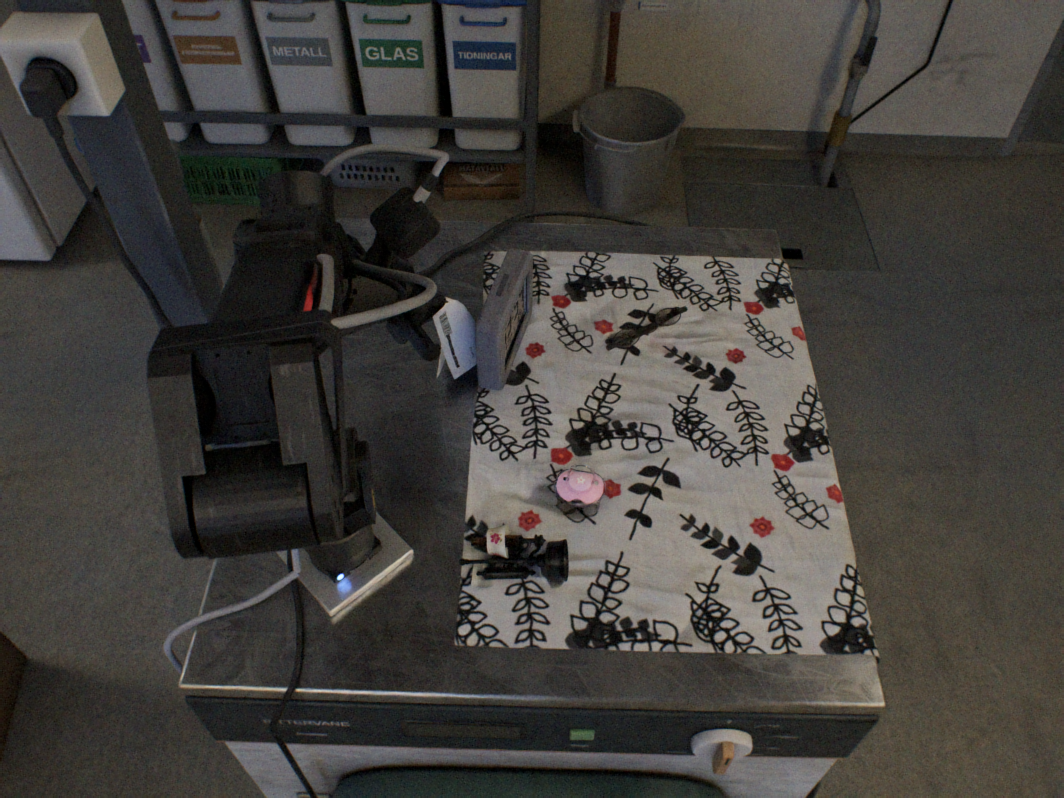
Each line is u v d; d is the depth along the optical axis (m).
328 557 0.777
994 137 2.681
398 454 0.904
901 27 2.425
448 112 2.441
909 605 1.728
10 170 2.085
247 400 0.481
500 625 0.784
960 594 1.745
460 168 2.557
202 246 0.969
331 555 0.774
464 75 2.156
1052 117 2.873
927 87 2.560
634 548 0.837
